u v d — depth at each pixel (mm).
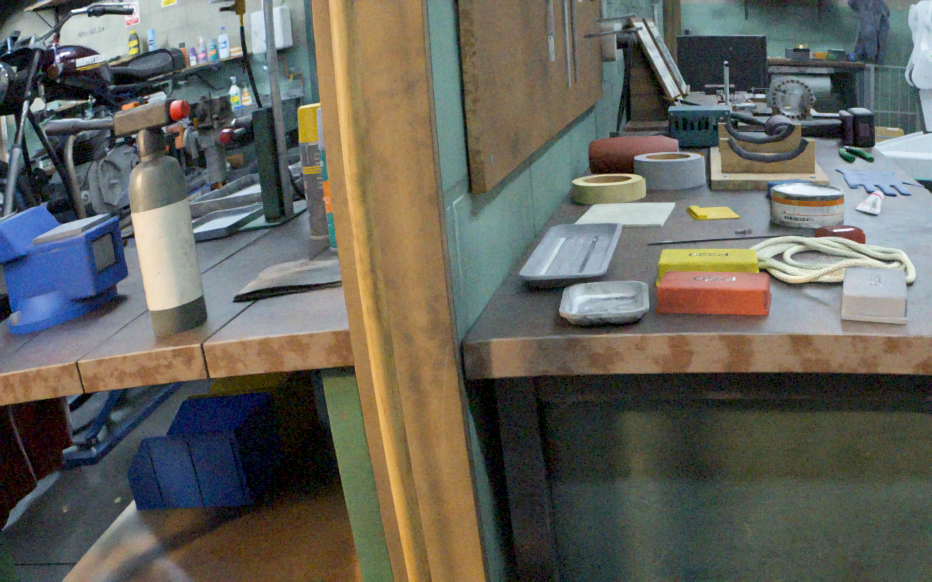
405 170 760
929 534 1022
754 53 3667
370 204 719
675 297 896
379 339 779
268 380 1657
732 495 1008
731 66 3705
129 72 2937
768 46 6298
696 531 1034
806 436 968
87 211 2893
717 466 991
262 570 1270
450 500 937
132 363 882
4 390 898
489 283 983
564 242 1169
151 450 1387
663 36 4831
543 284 988
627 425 970
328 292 981
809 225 1208
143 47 6218
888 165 1704
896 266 1026
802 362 863
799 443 972
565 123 1353
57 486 2732
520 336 864
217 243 1318
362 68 709
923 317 886
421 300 826
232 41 6257
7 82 2232
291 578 1250
